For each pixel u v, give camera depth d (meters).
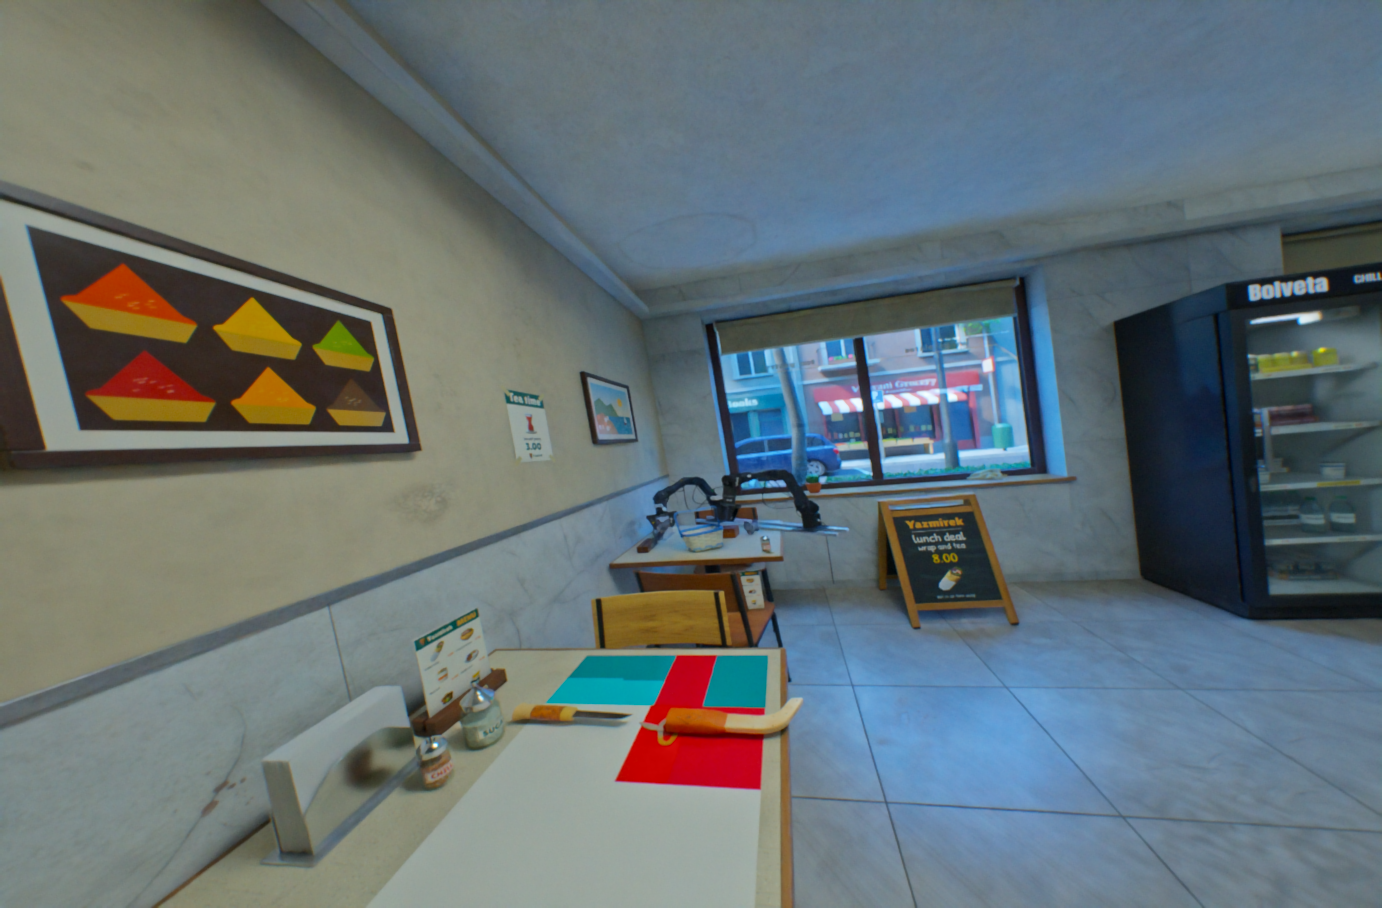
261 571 0.641
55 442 0.467
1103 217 2.357
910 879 0.969
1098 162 1.867
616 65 1.171
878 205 2.050
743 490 3.049
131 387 0.529
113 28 0.575
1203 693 1.480
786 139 1.530
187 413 0.576
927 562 2.225
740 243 2.308
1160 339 2.111
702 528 1.953
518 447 1.310
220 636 0.580
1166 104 1.540
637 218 1.958
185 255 0.599
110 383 0.513
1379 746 1.199
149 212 0.582
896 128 1.528
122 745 0.490
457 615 0.987
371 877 0.493
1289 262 2.361
